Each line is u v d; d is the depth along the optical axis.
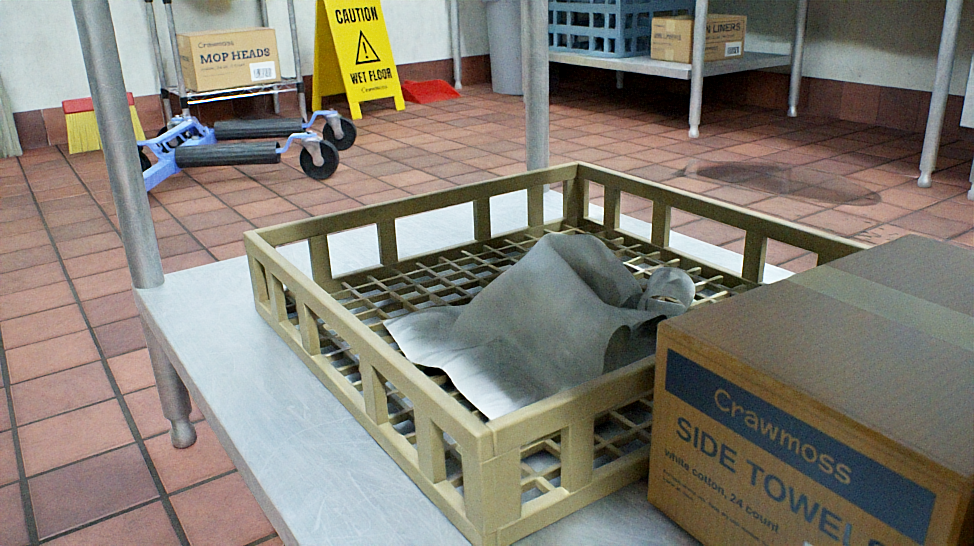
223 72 3.085
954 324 0.484
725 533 0.492
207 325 0.868
